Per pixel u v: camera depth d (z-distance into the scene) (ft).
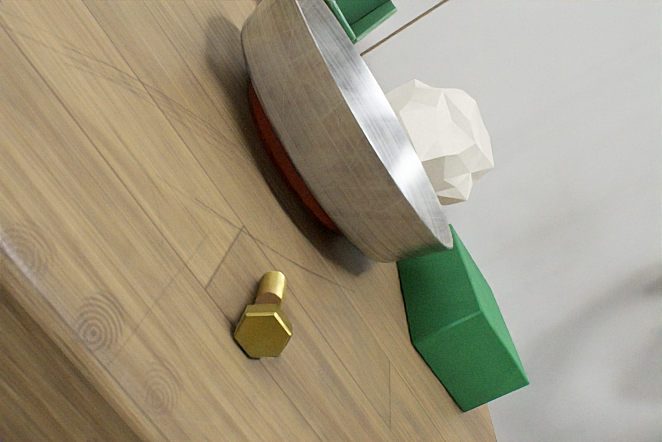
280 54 0.676
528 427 2.657
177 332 0.402
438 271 1.050
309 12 0.949
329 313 0.683
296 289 0.630
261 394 0.459
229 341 0.456
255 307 0.462
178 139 0.554
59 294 0.323
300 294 0.633
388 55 2.101
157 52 0.613
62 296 0.324
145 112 0.522
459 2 2.017
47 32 0.444
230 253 0.533
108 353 0.335
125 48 0.550
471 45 2.066
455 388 0.993
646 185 2.203
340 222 0.715
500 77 2.099
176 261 0.446
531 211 2.276
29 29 0.425
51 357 0.324
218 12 0.904
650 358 2.476
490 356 0.958
